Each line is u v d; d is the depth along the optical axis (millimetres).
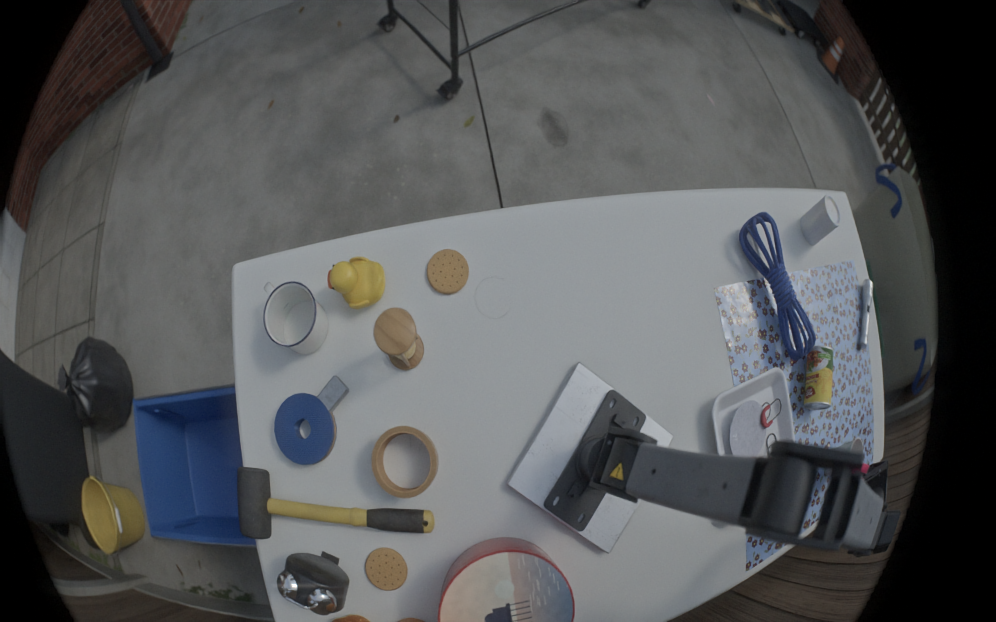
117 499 1157
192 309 1494
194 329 1478
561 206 766
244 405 695
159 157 1647
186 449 1376
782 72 1805
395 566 639
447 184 1586
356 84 1687
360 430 690
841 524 235
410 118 1646
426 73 1695
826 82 1854
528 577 555
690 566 638
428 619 627
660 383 705
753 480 356
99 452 1361
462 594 550
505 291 735
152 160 1646
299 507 633
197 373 1445
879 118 1537
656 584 634
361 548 652
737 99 1717
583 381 690
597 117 1655
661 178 1603
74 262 1549
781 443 304
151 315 1489
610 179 1596
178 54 1804
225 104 1691
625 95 1684
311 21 1787
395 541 655
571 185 1588
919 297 874
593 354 715
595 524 644
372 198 1576
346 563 646
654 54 1749
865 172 1702
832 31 1654
